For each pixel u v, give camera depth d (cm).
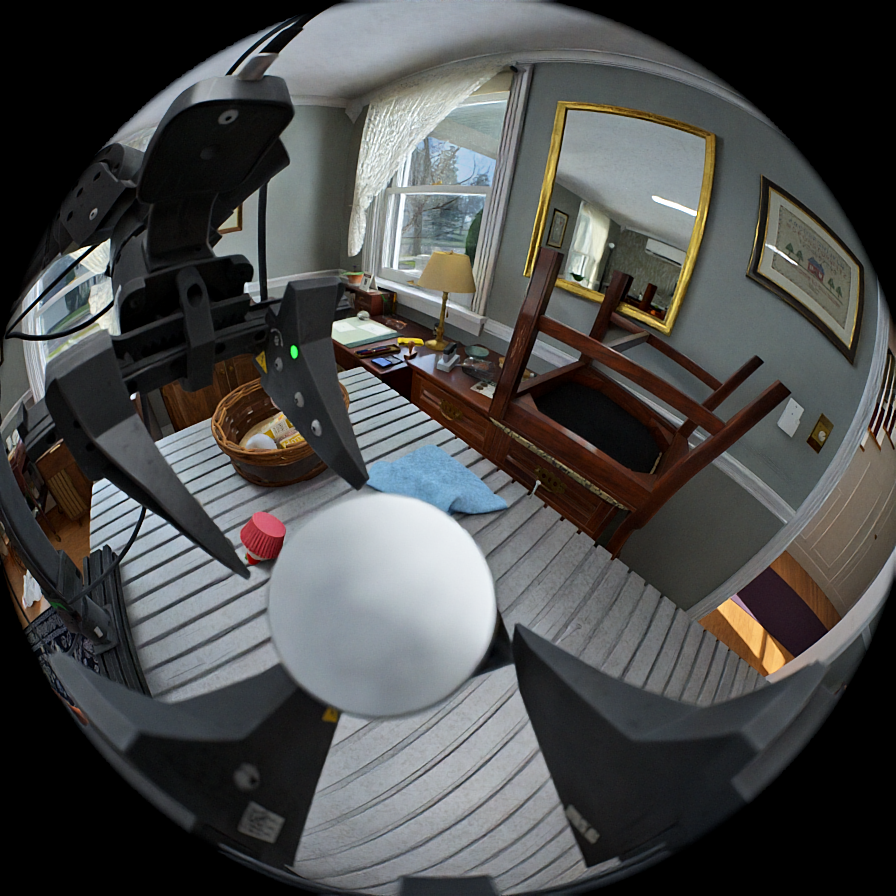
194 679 24.3
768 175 24.3
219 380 152.0
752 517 75.7
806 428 52.6
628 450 78.4
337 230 180.4
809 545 140.7
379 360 118.6
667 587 111.7
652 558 114.3
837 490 110.3
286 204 142.8
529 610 41.3
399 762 23.4
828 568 117.1
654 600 43.2
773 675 73.7
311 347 10.8
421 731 27.6
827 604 106.1
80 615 12.9
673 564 106.9
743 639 107.8
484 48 45.5
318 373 10.7
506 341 130.8
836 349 34.5
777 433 62.3
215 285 8.9
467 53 51.8
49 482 65.6
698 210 53.3
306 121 105.6
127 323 6.3
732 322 63.5
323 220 168.2
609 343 56.4
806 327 42.6
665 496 55.7
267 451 44.3
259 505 47.7
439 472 60.2
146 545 35.3
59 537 76.2
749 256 49.2
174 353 8.1
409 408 75.9
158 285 6.5
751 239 45.6
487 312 131.3
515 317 122.4
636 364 50.5
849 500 96.8
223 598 34.1
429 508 5.6
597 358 54.9
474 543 5.2
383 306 159.6
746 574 79.3
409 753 24.5
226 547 6.8
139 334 6.4
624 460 74.5
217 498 47.1
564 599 43.0
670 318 77.4
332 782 19.5
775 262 42.1
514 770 24.0
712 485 86.2
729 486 81.0
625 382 99.9
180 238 6.8
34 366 47.7
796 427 54.3
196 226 7.1
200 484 47.9
